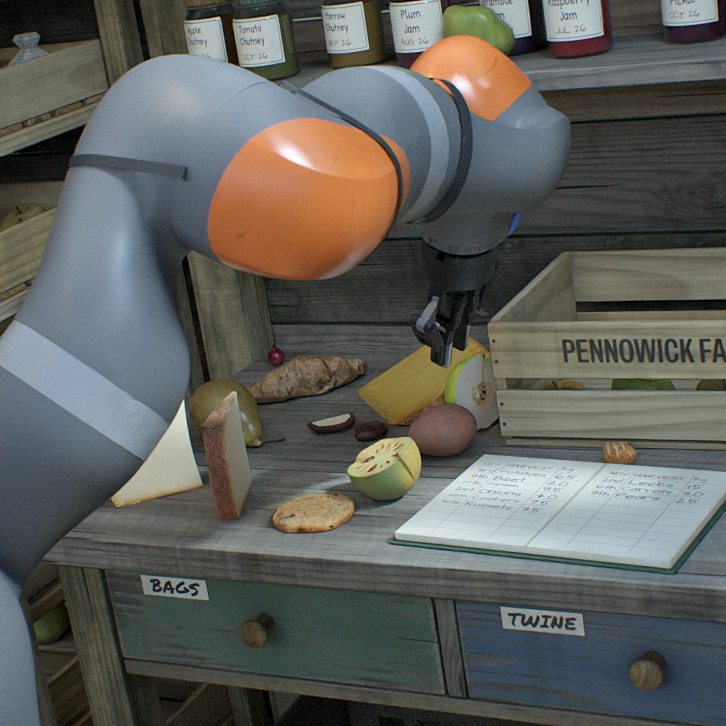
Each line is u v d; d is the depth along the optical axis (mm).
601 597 1527
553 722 1654
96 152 1188
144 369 1147
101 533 1800
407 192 1288
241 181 1142
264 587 1762
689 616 1493
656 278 2006
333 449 1938
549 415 1823
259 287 2335
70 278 1154
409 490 1761
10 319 2438
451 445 1835
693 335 1720
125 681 1903
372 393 2084
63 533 1208
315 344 2348
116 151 1180
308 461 1913
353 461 1892
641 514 1610
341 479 1844
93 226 1168
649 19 1973
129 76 1210
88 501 1173
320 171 1144
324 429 1977
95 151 1189
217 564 1722
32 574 2082
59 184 2311
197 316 2424
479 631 1656
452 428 1830
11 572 1212
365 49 1967
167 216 1183
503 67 1509
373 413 2035
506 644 1647
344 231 1162
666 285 2004
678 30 1777
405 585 1623
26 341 1145
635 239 2077
